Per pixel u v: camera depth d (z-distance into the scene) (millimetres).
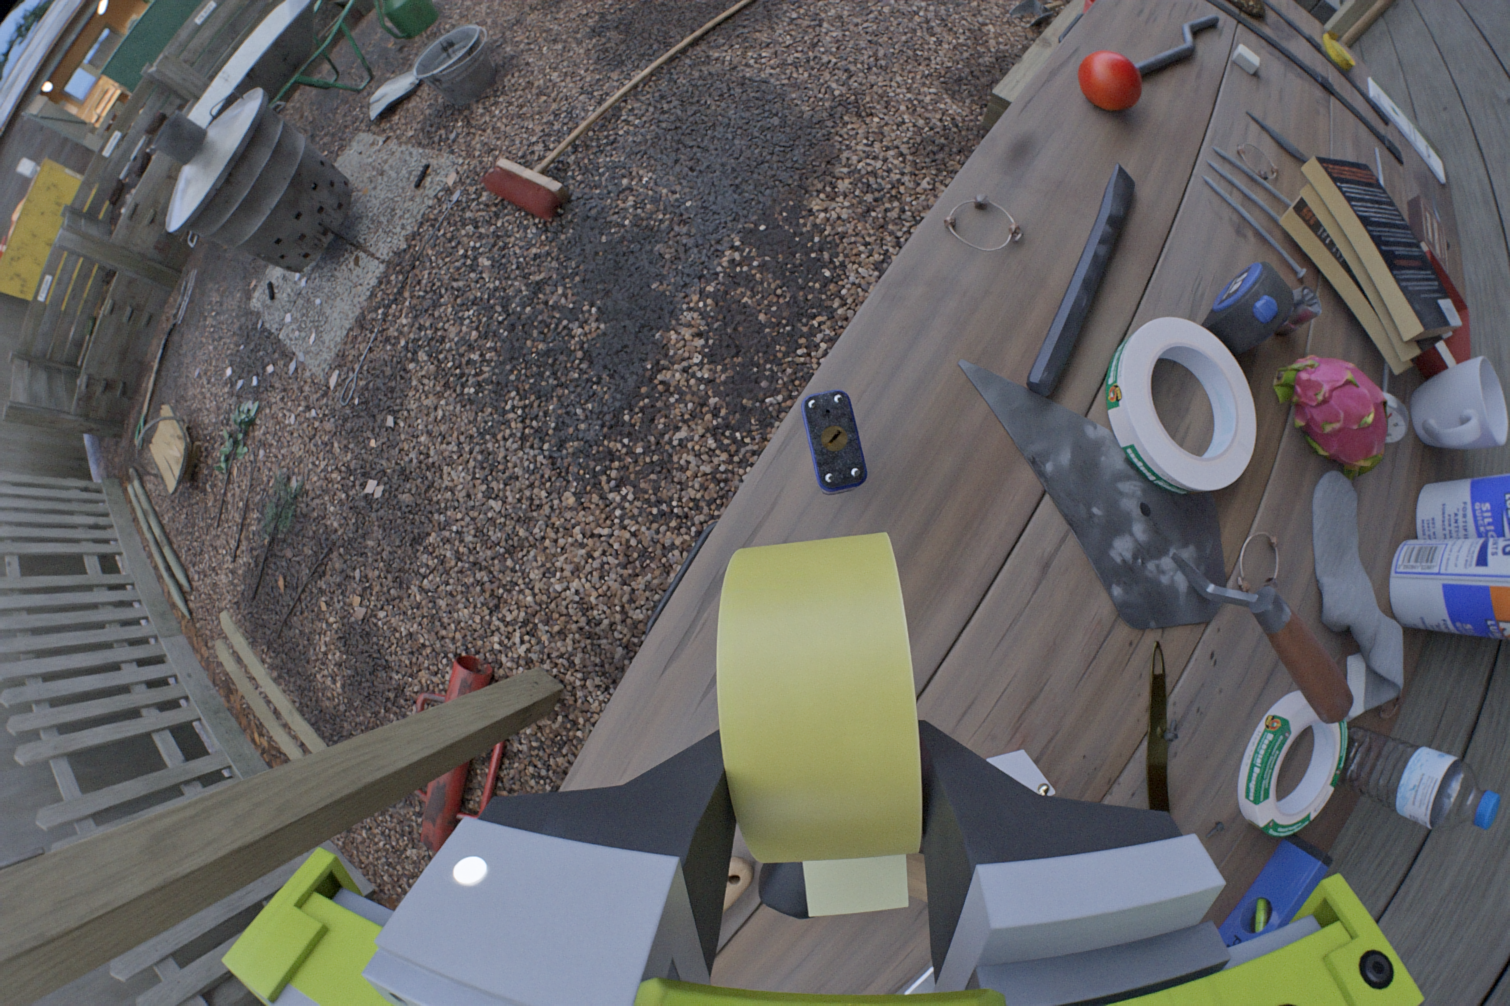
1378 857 237
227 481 1298
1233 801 298
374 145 1273
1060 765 307
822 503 314
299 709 1287
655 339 1208
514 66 1237
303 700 1283
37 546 684
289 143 792
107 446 1430
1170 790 301
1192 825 300
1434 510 257
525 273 1227
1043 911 55
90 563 998
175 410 1353
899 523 312
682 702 319
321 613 1275
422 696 1166
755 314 1194
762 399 1194
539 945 50
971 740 310
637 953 51
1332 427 244
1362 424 223
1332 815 290
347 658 1271
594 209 1215
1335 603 269
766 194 1189
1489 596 169
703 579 318
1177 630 302
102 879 136
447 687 1244
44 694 505
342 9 1208
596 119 1189
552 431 1221
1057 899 56
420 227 1256
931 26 1155
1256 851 296
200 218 668
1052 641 307
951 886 75
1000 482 308
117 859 167
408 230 1255
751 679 102
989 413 308
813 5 1176
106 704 774
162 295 1319
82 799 486
